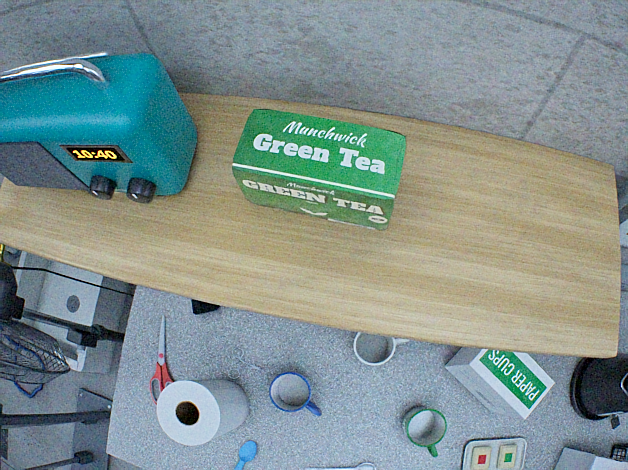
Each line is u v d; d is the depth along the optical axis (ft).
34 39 1.253
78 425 5.332
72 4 1.077
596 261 1.274
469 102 1.319
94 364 5.268
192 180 1.429
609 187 1.363
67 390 5.616
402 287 1.283
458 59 1.138
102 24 1.186
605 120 1.178
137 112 0.970
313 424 2.745
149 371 2.892
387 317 1.255
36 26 1.176
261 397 2.819
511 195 1.367
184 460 2.660
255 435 2.727
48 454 5.208
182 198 1.408
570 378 2.731
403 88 1.332
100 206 1.414
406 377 2.829
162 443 2.704
